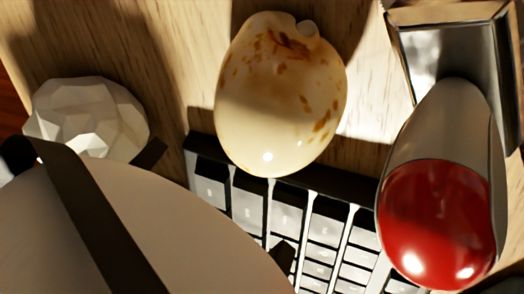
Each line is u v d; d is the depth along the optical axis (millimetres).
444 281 104
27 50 266
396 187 100
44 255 76
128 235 77
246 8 208
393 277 278
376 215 106
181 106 263
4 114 1825
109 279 65
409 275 107
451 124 104
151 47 239
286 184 258
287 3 200
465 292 315
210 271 89
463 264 99
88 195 82
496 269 288
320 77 189
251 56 190
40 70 276
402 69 132
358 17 196
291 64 187
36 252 76
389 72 210
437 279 104
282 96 185
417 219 96
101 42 246
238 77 191
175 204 97
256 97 187
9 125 1870
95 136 243
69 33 247
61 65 267
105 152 249
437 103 110
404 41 122
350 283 296
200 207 101
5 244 76
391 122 230
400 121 228
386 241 104
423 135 104
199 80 246
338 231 261
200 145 267
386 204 102
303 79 186
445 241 96
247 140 197
